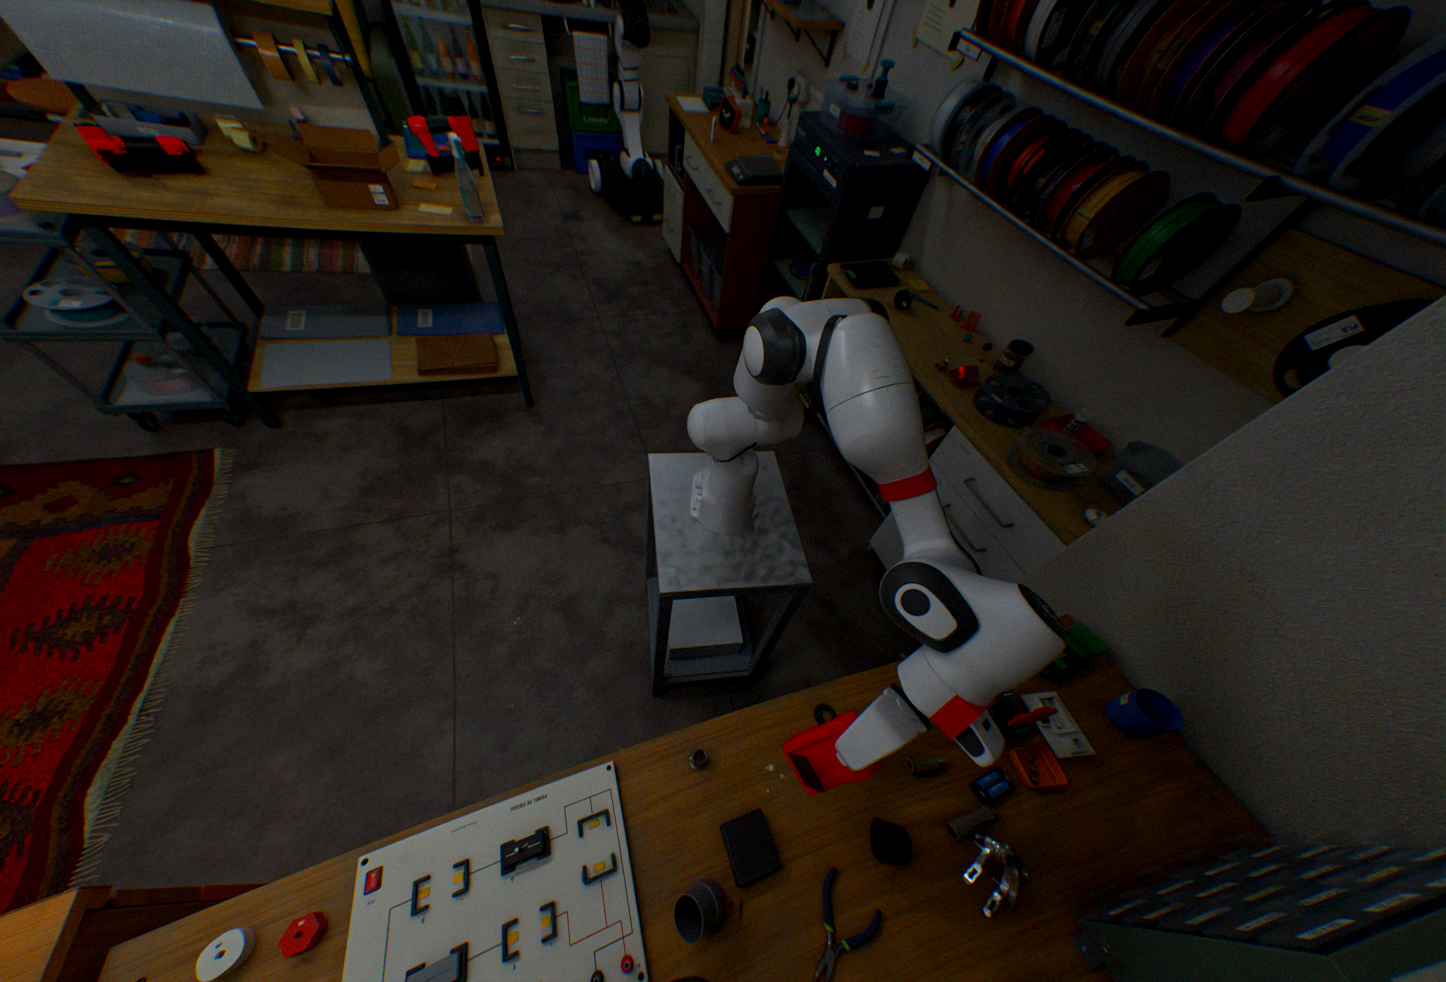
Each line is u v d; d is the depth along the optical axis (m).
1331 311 1.214
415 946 0.715
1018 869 0.812
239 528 2.051
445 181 2.055
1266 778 0.948
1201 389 1.433
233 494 2.138
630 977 0.716
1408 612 0.771
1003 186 1.639
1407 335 0.728
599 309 3.258
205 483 2.150
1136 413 1.571
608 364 2.939
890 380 0.590
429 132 1.971
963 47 1.693
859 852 0.841
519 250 3.544
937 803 0.899
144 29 1.693
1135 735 1.011
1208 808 0.960
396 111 3.559
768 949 0.760
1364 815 0.860
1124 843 0.906
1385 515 0.767
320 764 1.610
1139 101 1.308
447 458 2.373
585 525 2.233
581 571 2.090
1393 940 0.588
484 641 1.872
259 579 1.936
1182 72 1.232
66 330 1.907
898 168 2.035
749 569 1.212
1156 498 0.987
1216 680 0.971
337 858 0.773
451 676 1.789
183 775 1.576
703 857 0.811
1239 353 1.343
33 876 1.442
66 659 1.729
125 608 1.830
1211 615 0.954
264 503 2.127
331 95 2.015
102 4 1.656
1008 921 0.820
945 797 0.906
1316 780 0.894
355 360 2.374
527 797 0.818
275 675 1.747
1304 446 0.816
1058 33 1.479
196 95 1.949
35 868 1.451
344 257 3.198
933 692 0.591
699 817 0.840
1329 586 0.825
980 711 0.574
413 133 1.965
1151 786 0.967
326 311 2.527
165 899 0.820
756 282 2.944
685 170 3.124
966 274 2.021
